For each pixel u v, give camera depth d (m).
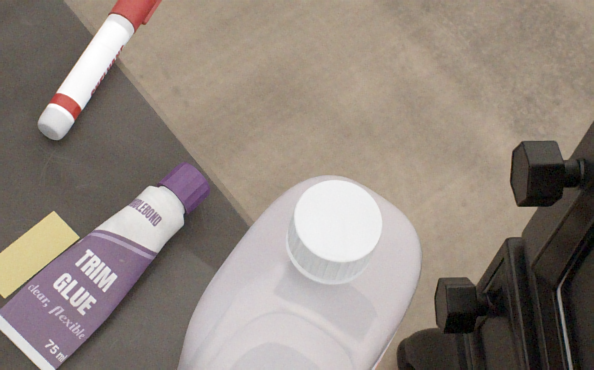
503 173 2.123
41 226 0.991
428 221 2.075
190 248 1.000
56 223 0.994
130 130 1.031
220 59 2.137
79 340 0.959
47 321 0.961
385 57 2.176
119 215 0.979
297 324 0.719
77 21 1.061
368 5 2.209
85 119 1.029
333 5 2.201
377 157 2.106
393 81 2.161
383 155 2.109
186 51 2.135
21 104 1.028
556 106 2.180
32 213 0.995
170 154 1.027
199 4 2.171
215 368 0.732
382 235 0.749
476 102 2.165
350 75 2.155
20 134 1.018
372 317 0.744
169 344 0.971
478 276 2.051
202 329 0.739
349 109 2.132
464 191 2.102
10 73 1.036
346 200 0.695
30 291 0.968
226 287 0.742
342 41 2.177
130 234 0.972
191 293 0.987
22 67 1.040
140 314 0.976
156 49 2.130
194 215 1.011
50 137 1.016
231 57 2.141
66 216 0.998
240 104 2.112
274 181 2.069
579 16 2.251
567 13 2.251
